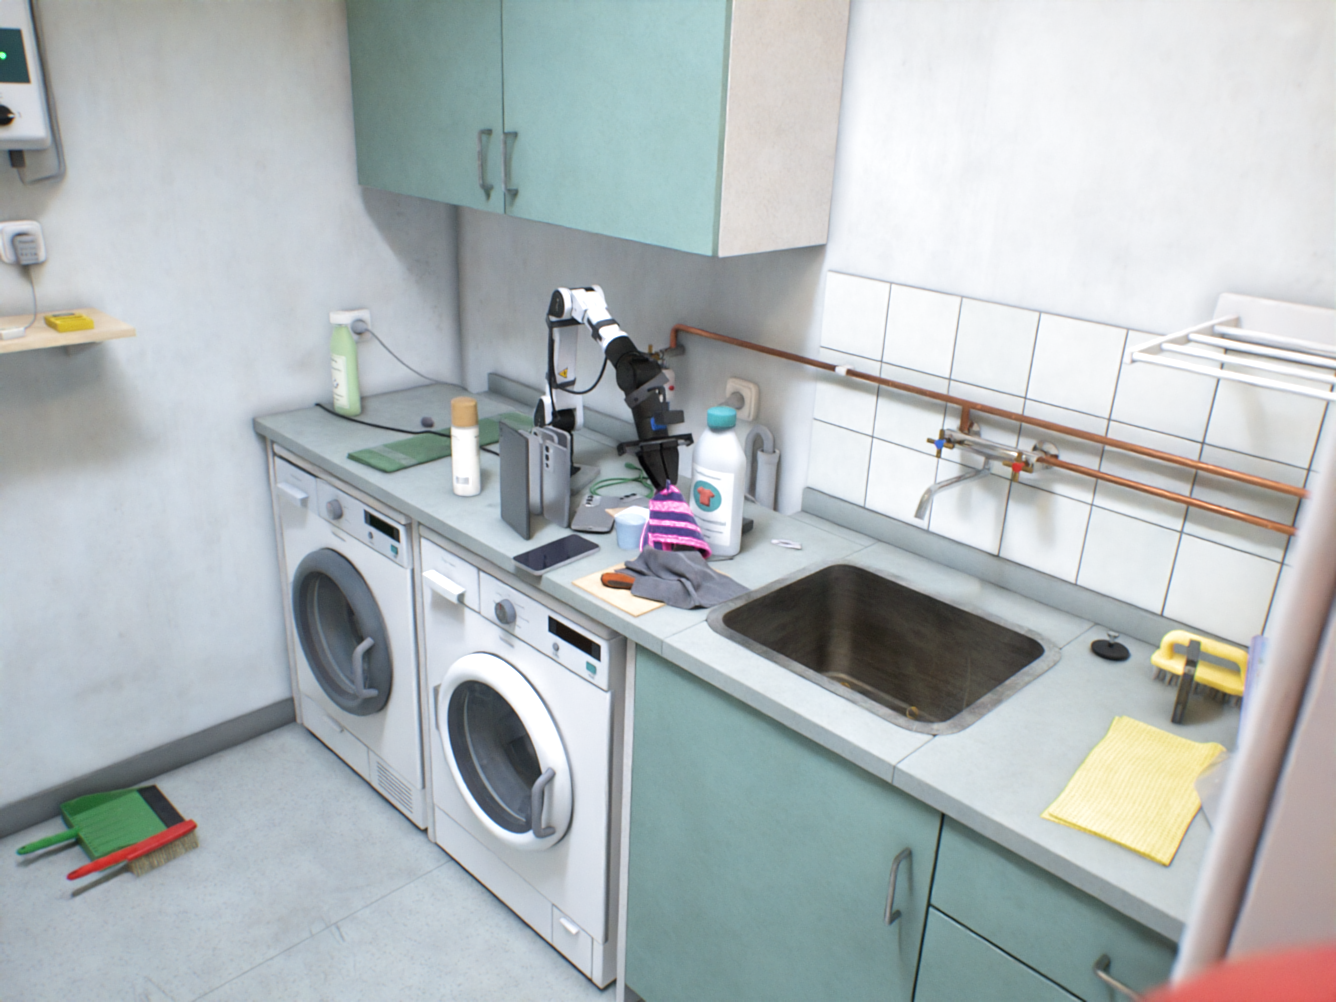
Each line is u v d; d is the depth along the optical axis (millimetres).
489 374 2977
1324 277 1509
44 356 2320
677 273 2399
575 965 2268
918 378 2010
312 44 2528
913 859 1486
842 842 1577
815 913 1656
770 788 1660
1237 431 1632
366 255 2784
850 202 2032
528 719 2061
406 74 2389
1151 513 1756
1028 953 1384
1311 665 430
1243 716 1515
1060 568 1896
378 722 2646
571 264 2649
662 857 1908
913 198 1936
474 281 2956
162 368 2503
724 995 1874
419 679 2471
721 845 1780
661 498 1985
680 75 1826
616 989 2215
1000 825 1352
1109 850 1311
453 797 2455
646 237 1977
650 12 1840
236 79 2431
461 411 2197
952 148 1859
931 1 1823
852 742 1499
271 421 2670
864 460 2144
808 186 2001
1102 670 1713
